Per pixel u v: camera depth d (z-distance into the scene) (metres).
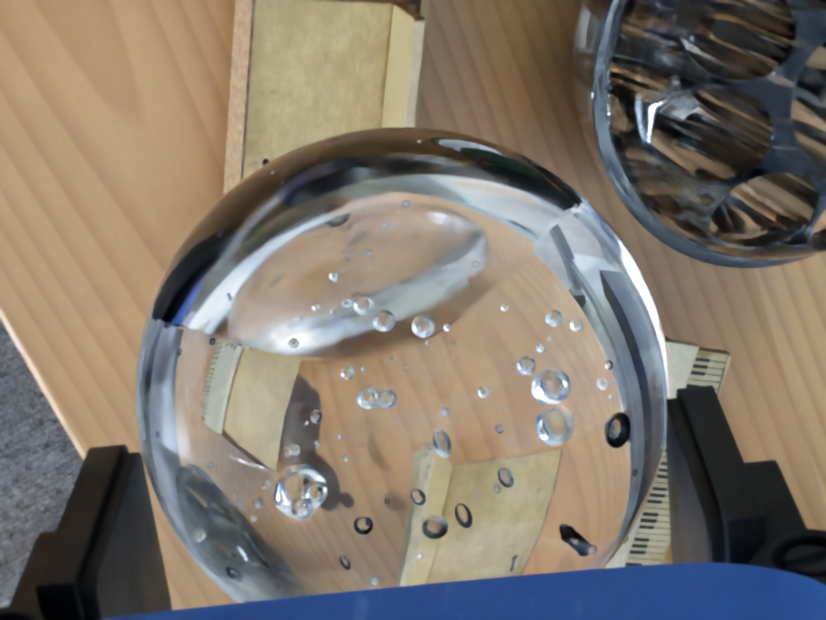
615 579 0.166
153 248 0.428
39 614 0.198
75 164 0.413
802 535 0.196
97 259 0.424
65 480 1.152
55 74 0.402
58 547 0.207
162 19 0.406
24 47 0.397
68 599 0.200
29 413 1.123
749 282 0.498
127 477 0.226
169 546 0.464
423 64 0.435
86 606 0.202
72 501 0.218
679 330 0.496
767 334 0.508
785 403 0.521
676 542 0.235
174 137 0.419
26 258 0.418
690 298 0.493
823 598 0.160
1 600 1.171
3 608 0.200
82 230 0.420
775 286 0.502
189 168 0.423
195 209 0.428
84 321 0.430
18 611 0.199
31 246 0.417
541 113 0.452
